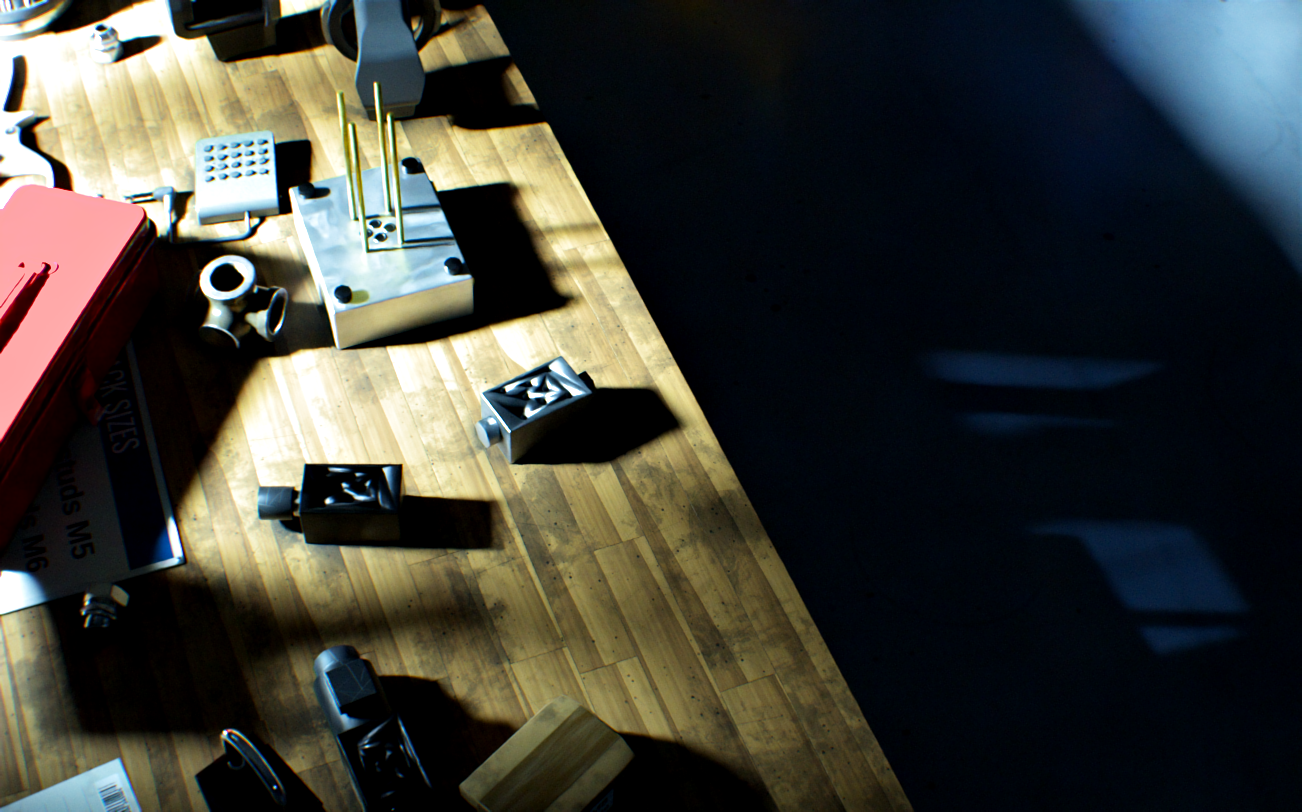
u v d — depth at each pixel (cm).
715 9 303.6
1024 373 247.3
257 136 141.6
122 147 143.1
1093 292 259.9
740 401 240.2
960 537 226.3
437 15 145.0
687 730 108.3
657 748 107.3
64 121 145.3
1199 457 238.4
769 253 260.8
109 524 115.8
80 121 145.3
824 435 236.9
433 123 147.1
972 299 257.0
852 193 271.5
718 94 286.6
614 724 108.3
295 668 109.4
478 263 135.6
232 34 149.2
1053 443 238.5
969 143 282.4
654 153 275.1
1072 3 314.0
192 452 120.9
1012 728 206.6
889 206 270.0
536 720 102.6
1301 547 228.3
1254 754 205.3
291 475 120.1
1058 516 229.7
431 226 131.8
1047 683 211.3
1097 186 277.4
